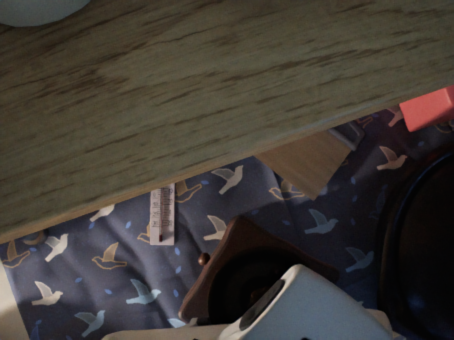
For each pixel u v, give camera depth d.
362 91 0.208
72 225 0.581
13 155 0.206
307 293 0.229
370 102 0.208
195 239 0.577
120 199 0.215
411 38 0.212
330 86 0.209
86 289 0.570
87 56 0.212
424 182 0.516
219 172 0.588
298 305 0.228
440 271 0.481
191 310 0.454
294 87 0.209
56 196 0.203
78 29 0.213
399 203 0.509
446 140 0.592
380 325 0.233
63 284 0.571
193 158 0.205
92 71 0.211
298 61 0.210
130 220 0.581
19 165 0.205
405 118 0.588
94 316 0.565
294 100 0.208
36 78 0.210
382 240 0.512
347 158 0.589
